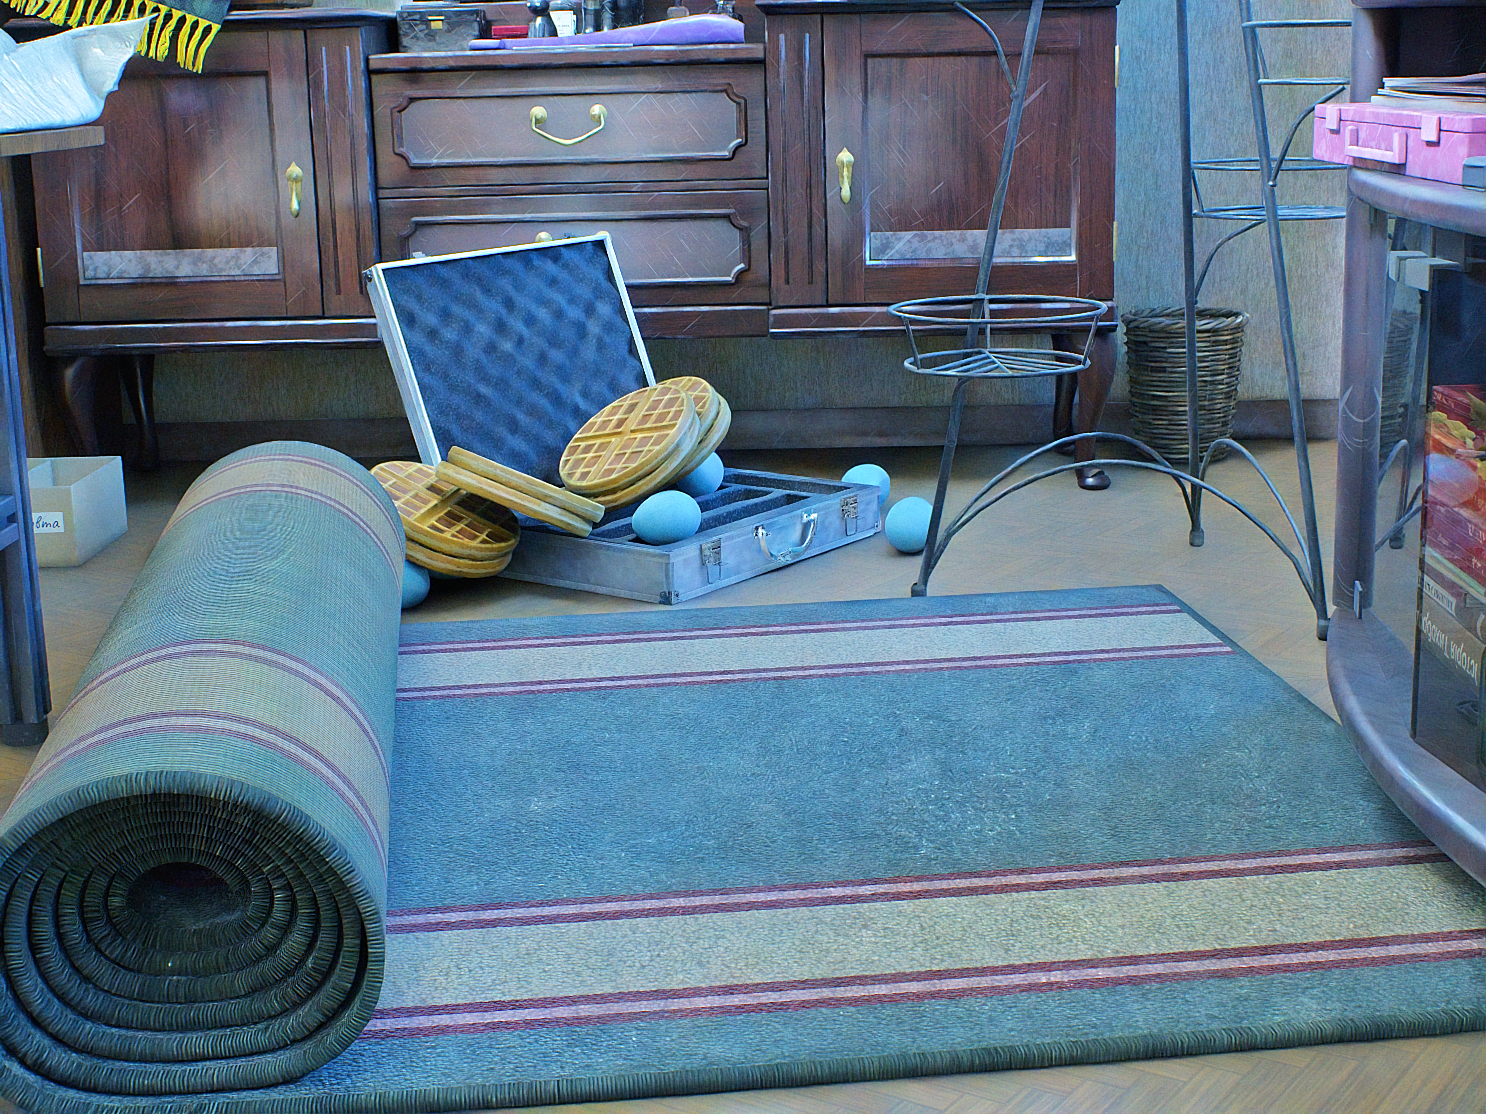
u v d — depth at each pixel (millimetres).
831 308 2702
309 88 2668
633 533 2372
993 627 2070
